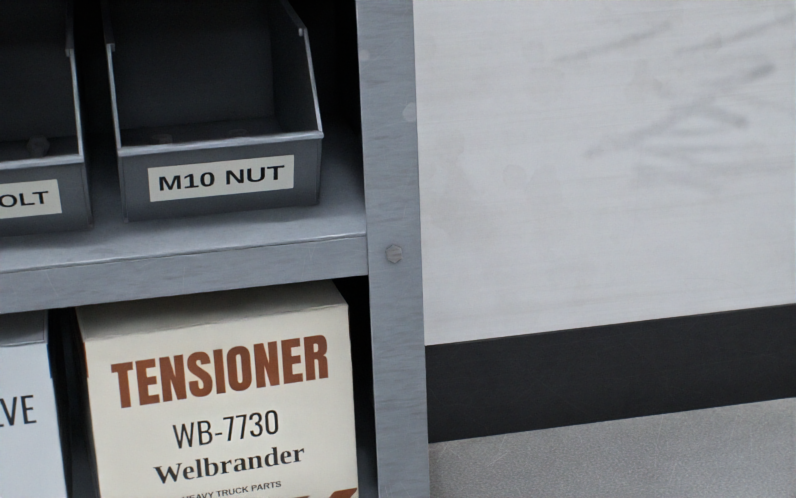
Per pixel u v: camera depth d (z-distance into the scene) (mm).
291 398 1168
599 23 1429
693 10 1443
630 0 1428
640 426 1549
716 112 1481
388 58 1061
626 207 1495
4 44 1305
